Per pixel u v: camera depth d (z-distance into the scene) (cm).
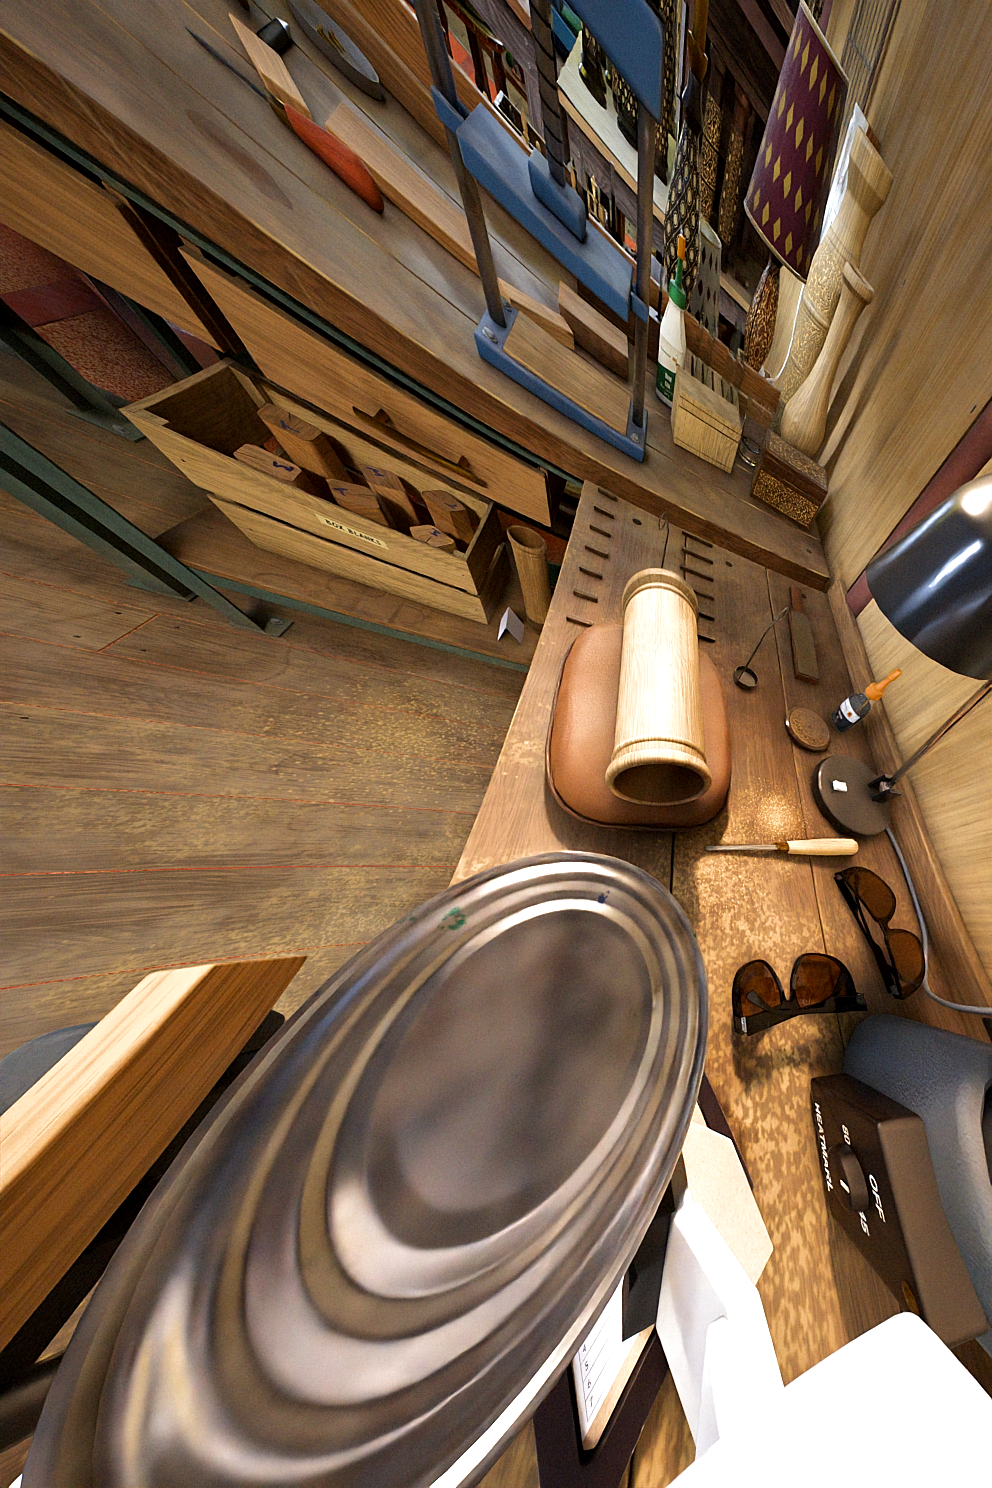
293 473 89.5
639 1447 22.3
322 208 57.5
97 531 90.0
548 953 9.9
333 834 87.0
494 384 58.6
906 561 19.4
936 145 80.8
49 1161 20.8
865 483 78.1
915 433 66.9
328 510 86.8
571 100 168.6
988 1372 29.4
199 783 84.9
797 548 80.9
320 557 95.8
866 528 74.6
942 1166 24.3
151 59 54.6
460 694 113.6
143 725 87.0
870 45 113.2
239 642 99.7
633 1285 9.1
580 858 11.5
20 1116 20.6
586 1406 21.4
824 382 79.8
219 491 86.8
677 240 95.9
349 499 89.6
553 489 72.5
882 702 61.1
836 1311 27.0
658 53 49.3
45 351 109.2
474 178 55.3
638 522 62.9
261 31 65.6
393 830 90.9
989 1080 25.8
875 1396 7.3
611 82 202.3
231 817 83.6
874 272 92.6
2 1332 22.4
